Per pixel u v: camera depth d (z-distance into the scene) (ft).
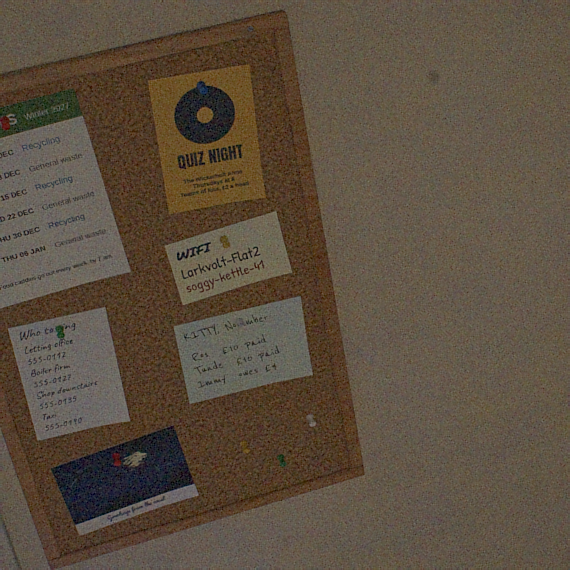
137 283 4.011
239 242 4.045
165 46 3.665
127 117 3.745
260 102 3.847
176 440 4.331
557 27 4.070
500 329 4.573
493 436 4.802
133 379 4.172
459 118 4.119
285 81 3.826
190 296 4.083
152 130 3.787
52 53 3.628
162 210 3.919
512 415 4.781
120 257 3.937
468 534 5.003
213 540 4.636
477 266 4.414
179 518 4.496
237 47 3.744
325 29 3.839
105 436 4.243
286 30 3.751
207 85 3.768
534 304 4.565
